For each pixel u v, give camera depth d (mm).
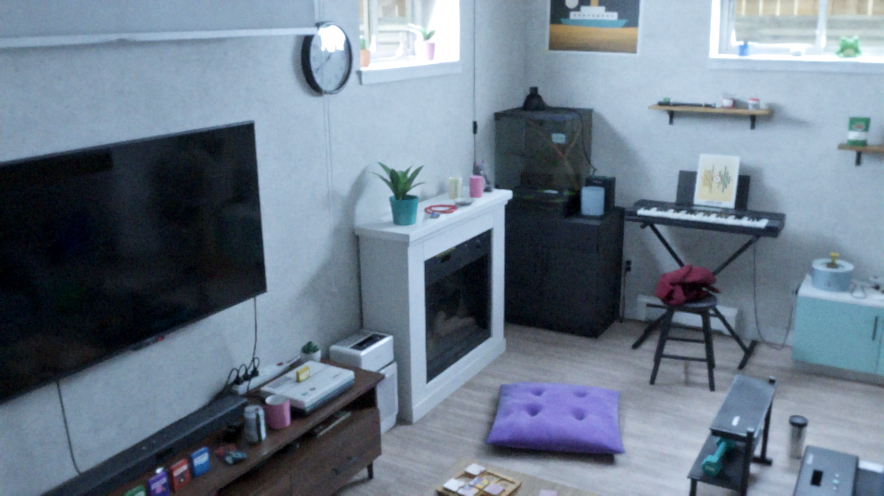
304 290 3426
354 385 3131
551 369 4363
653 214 4420
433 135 4192
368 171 3725
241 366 3068
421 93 4038
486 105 4668
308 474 2889
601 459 3455
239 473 2539
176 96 2694
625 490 3220
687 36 4498
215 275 2777
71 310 2292
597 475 3333
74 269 2284
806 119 4286
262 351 3239
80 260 2298
